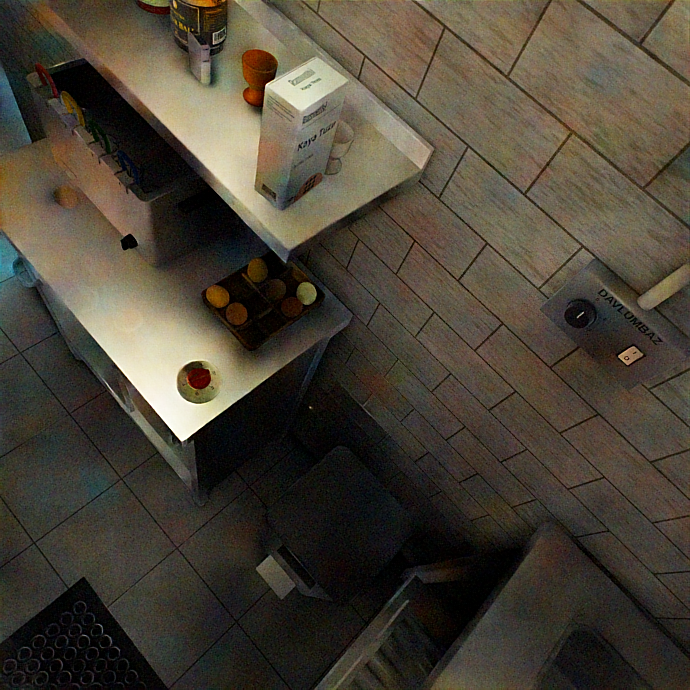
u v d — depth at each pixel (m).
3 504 1.585
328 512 1.259
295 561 1.207
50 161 1.110
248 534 1.709
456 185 0.722
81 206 1.078
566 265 0.669
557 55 0.535
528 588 0.935
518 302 0.763
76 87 0.994
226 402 0.960
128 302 1.005
